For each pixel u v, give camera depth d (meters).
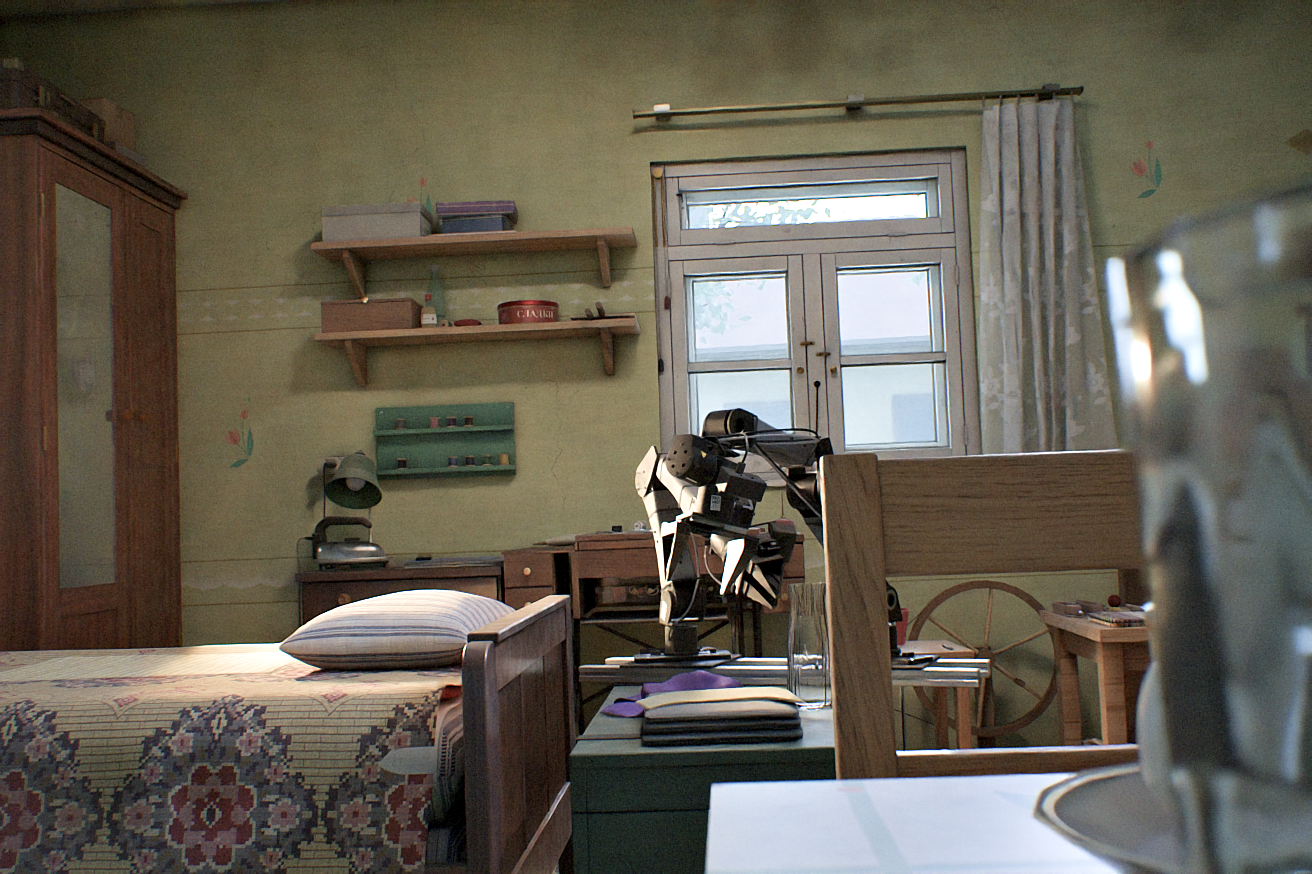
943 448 4.098
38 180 3.343
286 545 4.166
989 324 4.081
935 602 3.853
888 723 0.756
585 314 4.154
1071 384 3.926
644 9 4.200
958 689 3.344
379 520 4.154
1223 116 4.077
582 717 3.939
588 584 3.868
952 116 4.125
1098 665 3.157
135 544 3.810
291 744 1.817
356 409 4.178
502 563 3.862
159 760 1.817
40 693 2.074
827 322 4.140
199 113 4.263
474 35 4.226
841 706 0.760
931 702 3.838
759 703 1.899
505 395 4.154
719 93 4.170
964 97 4.026
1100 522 0.778
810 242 4.157
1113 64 4.105
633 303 4.148
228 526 4.180
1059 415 3.961
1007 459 0.784
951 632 3.852
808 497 2.306
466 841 1.758
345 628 2.221
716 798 0.353
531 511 4.128
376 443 4.169
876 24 4.155
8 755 1.836
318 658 2.214
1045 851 0.287
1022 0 4.133
